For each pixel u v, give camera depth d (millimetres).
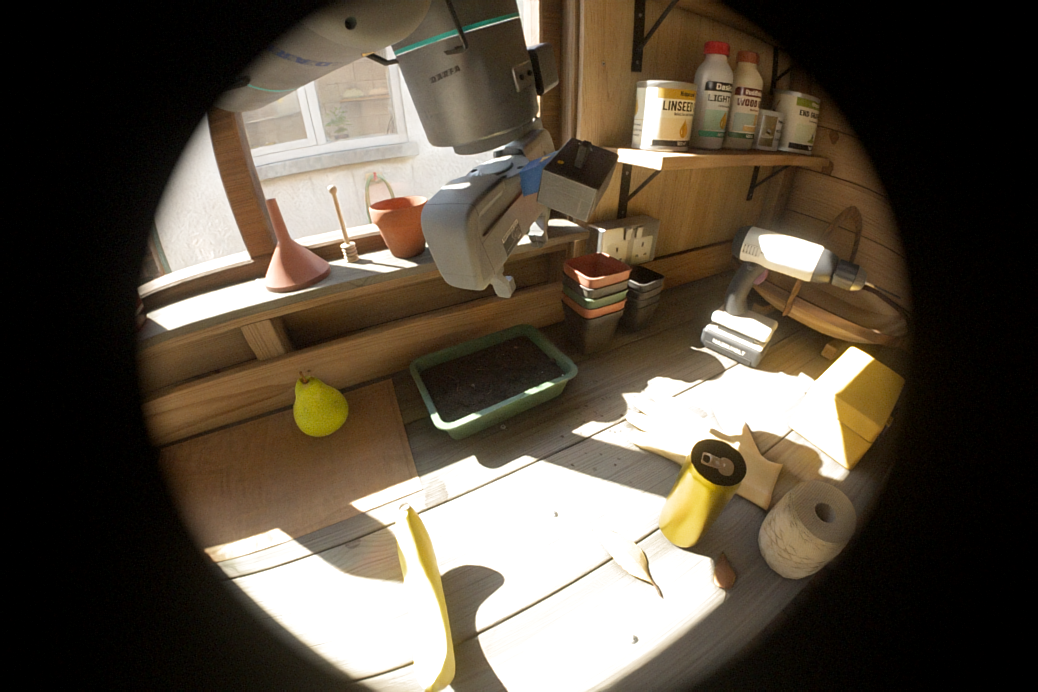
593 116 535
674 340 671
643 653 272
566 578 334
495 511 398
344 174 1896
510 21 203
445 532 377
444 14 182
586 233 576
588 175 252
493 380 530
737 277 570
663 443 449
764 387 553
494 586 329
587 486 422
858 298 643
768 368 592
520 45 218
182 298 423
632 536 367
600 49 479
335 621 294
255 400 511
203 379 464
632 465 444
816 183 780
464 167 2196
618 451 463
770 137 605
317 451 467
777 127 594
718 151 548
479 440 484
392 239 469
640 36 489
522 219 326
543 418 515
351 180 1930
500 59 211
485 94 221
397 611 307
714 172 726
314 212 1923
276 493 409
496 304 635
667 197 701
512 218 310
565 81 516
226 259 464
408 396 560
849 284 437
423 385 500
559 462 452
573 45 472
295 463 449
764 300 742
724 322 602
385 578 334
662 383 571
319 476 433
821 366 590
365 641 281
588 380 582
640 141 513
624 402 538
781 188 823
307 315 570
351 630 289
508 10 198
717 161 510
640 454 458
